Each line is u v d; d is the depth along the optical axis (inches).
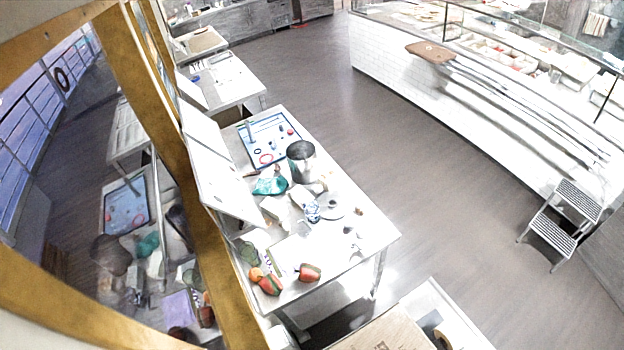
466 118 96.89
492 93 71.61
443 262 70.74
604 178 52.50
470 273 66.74
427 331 30.04
